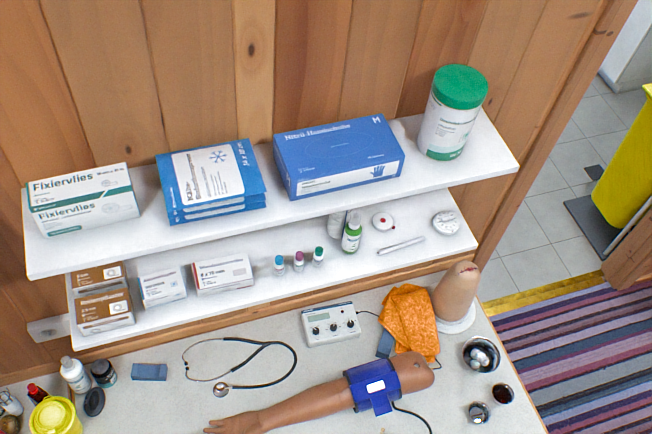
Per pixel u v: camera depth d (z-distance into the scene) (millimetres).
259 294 1452
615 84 3859
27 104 1033
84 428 1715
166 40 1021
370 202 1253
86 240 1128
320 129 1252
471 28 1233
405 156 1320
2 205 1203
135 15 965
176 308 1412
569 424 2604
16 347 1644
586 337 2853
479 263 2173
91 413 1724
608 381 2735
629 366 2787
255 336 1921
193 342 1891
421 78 1305
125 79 1057
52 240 1122
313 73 1191
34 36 938
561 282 3013
